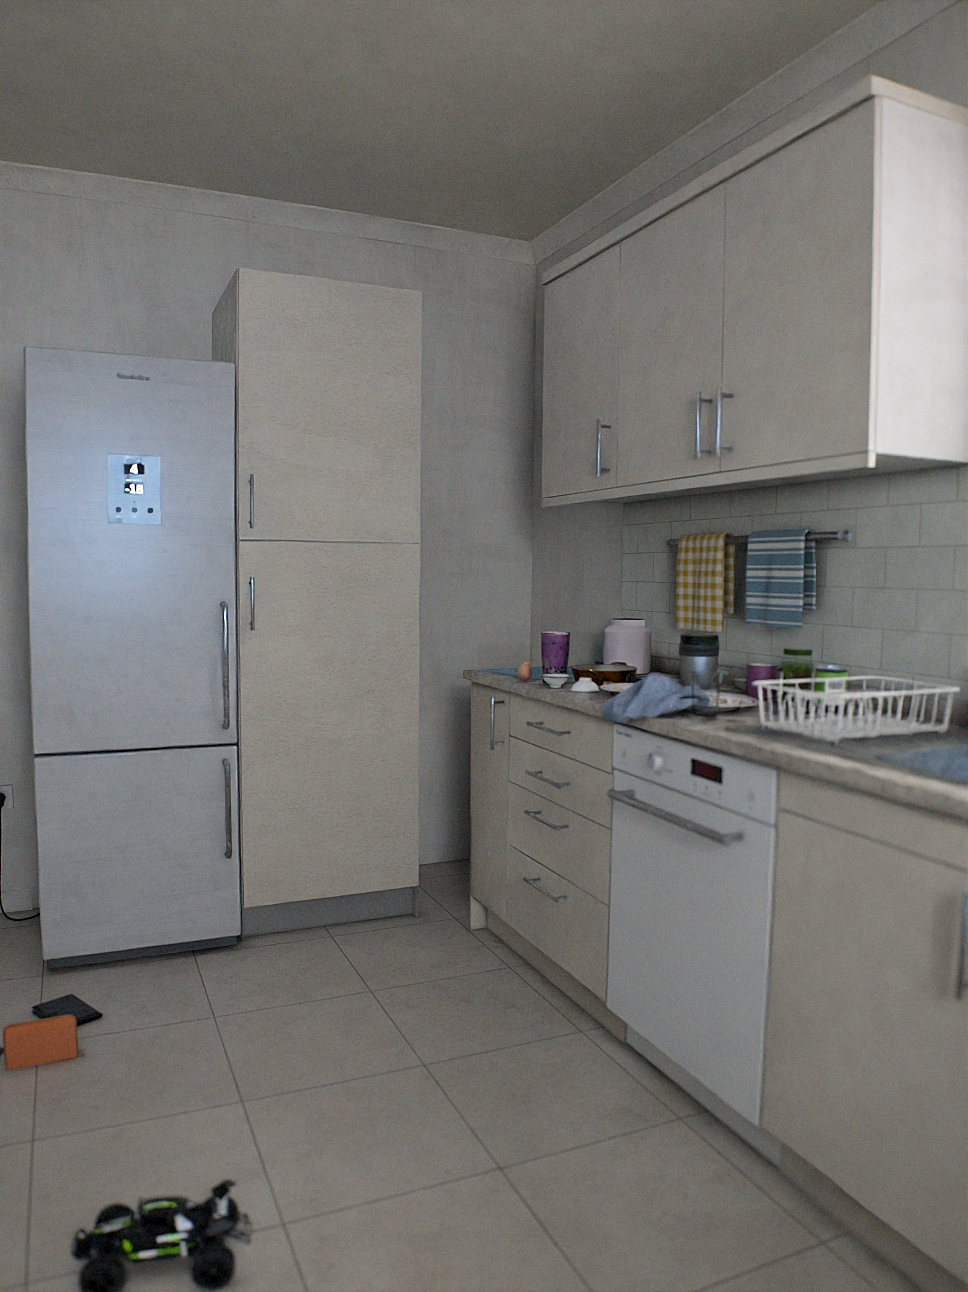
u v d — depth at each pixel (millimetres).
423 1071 2261
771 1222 1713
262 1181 1824
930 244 1889
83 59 2395
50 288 3158
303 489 2991
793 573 2429
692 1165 1892
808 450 2018
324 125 2797
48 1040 2242
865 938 1574
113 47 2341
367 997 2662
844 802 1615
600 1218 1729
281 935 3111
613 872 2324
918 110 1850
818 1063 1679
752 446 2186
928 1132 1450
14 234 3096
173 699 2816
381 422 3077
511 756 2859
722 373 2284
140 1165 1861
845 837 1614
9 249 3094
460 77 2511
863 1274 1570
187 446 2771
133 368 2690
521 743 2793
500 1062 2309
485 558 3912
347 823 3144
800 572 2411
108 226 3215
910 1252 1552
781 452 2097
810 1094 1698
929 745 1774
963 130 1906
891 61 2162
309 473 2994
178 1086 2166
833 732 1956
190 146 2932
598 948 2403
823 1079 1667
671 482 2488
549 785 2634
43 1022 2235
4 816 3240
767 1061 1808
